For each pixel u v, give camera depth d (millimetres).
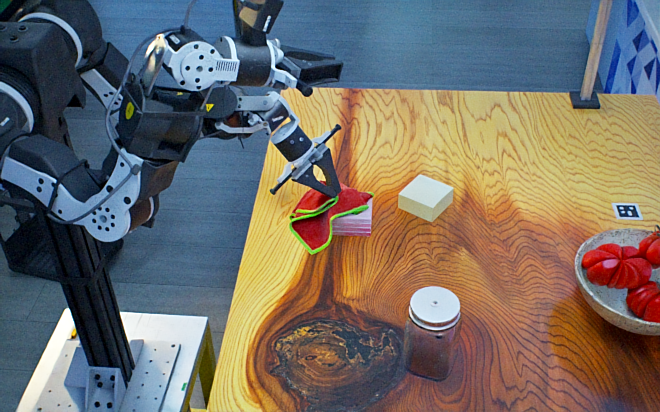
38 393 1550
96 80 1285
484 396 1177
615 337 1261
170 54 850
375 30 3721
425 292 1155
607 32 3252
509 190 1556
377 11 3875
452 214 1502
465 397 1176
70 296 1376
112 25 3806
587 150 1655
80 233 1283
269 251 1431
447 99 1819
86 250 1311
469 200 1534
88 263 1322
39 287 2439
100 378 1513
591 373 1207
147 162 916
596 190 1551
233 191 2793
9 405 2099
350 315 1307
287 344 1261
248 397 1183
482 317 1299
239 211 2707
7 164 962
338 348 1253
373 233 1464
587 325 1281
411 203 1491
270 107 1345
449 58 3503
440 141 1689
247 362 1234
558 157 1638
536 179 1582
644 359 1226
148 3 3988
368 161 1638
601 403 1164
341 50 3576
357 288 1355
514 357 1233
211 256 2535
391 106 1800
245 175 2864
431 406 1165
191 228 2642
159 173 925
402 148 1672
